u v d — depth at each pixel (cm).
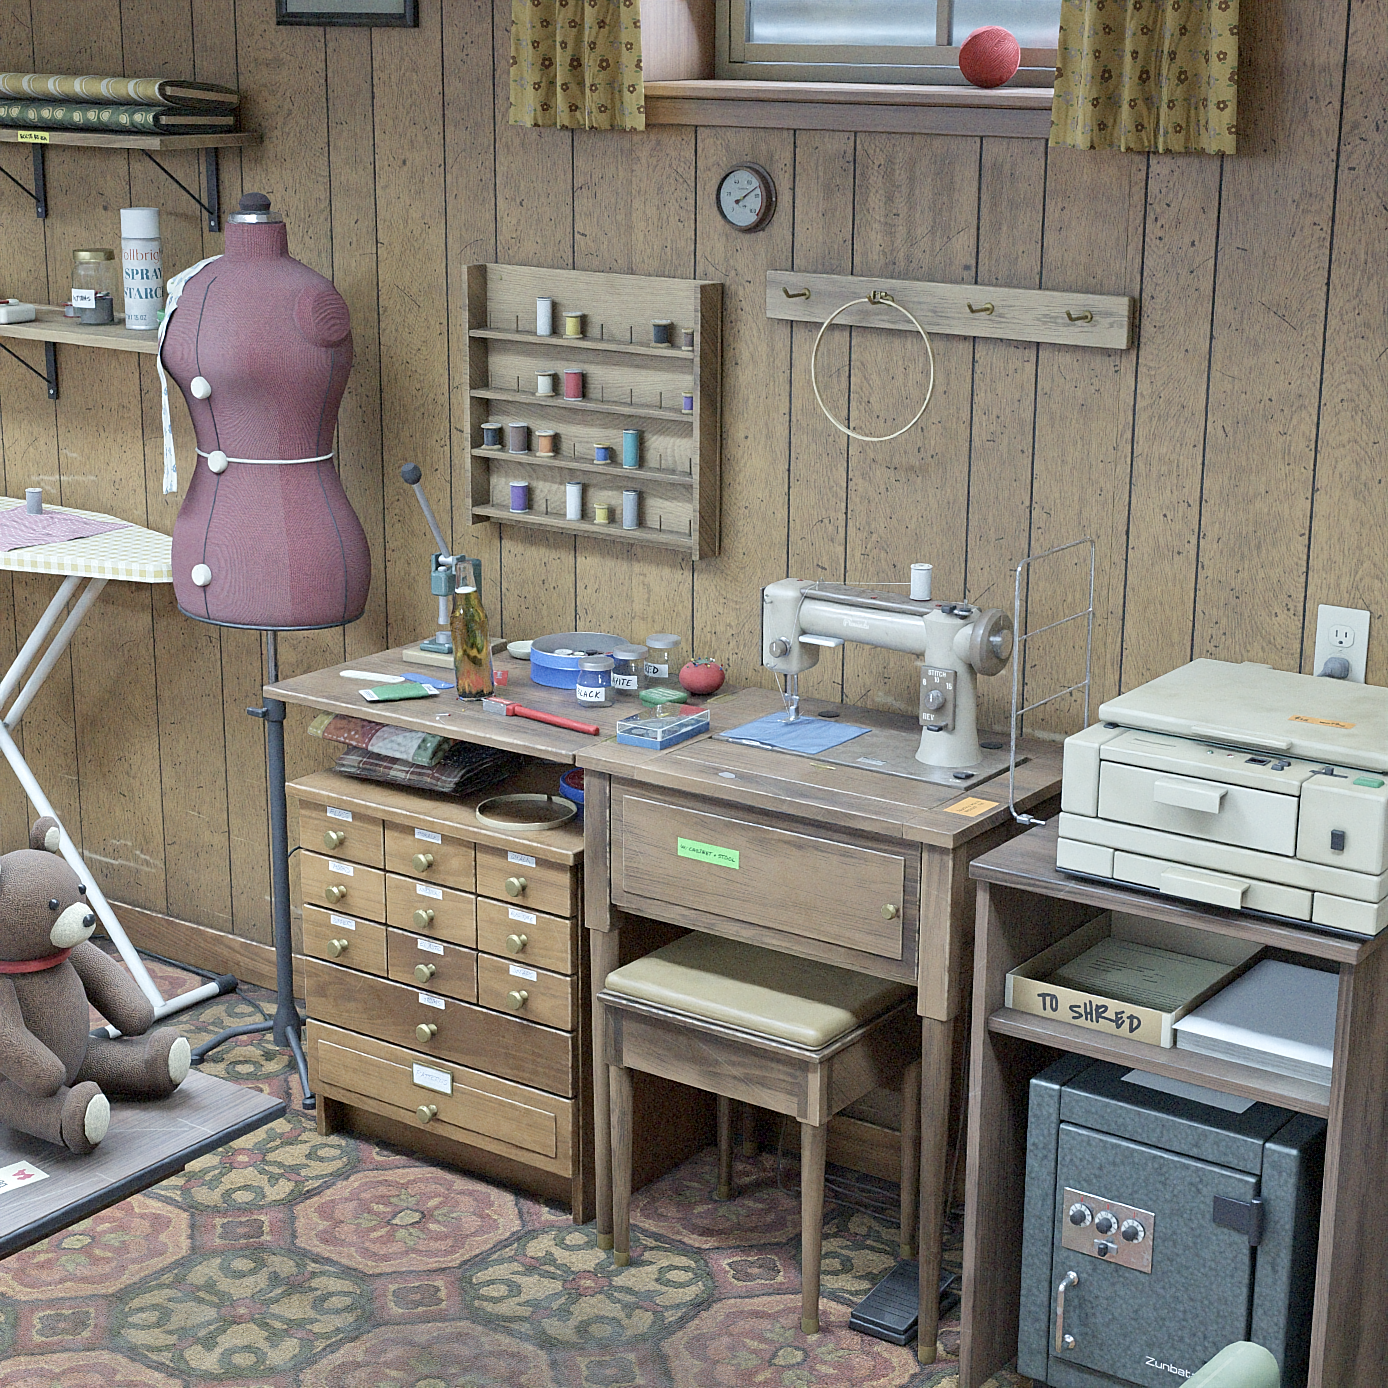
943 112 345.8
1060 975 328.1
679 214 376.1
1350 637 328.2
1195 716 300.1
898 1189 387.8
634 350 378.9
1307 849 285.2
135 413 454.1
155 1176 228.9
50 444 469.3
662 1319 349.0
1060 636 353.8
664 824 343.1
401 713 367.8
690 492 384.2
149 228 425.1
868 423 364.7
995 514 355.7
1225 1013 310.1
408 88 401.3
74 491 468.2
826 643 349.2
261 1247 368.4
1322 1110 292.4
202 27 424.4
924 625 340.4
